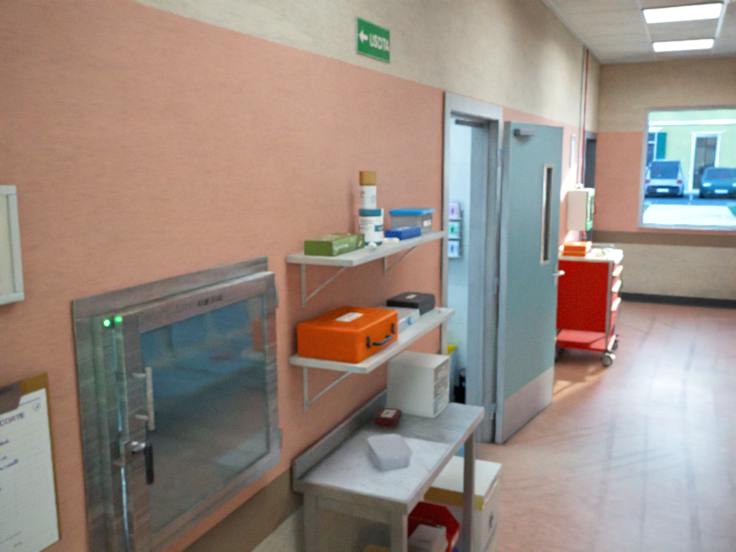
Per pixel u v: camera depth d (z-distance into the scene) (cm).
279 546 214.3
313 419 230.0
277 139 198.8
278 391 208.2
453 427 259.2
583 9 559.1
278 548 213.9
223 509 186.0
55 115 128.7
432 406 267.5
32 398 125.8
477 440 460.4
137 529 148.0
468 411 275.5
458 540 299.1
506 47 435.8
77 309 135.3
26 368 126.4
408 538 278.4
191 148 164.5
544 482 403.7
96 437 142.0
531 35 500.4
